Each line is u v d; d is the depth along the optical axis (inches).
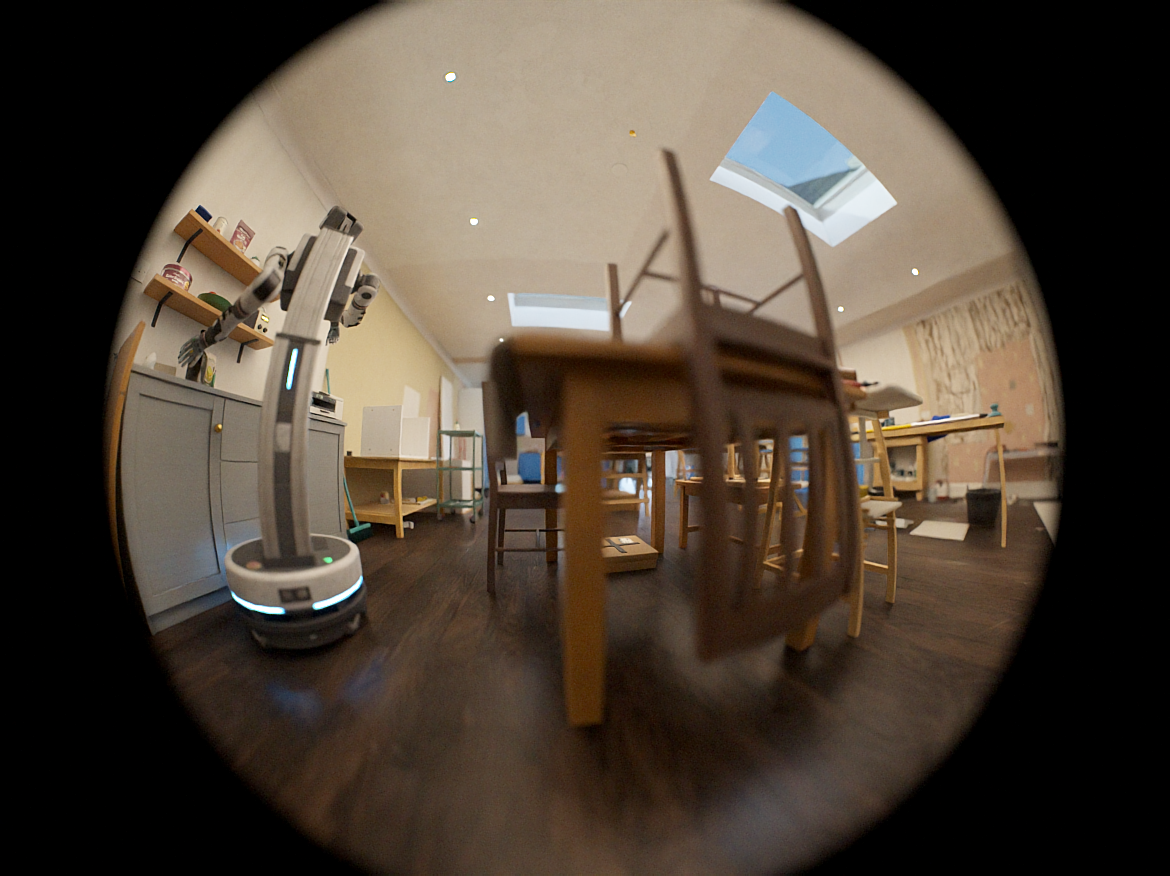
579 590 17.29
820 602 12.89
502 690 20.17
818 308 17.21
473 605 37.85
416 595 37.80
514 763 11.52
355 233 29.03
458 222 64.41
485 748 12.57
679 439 58.57
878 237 42.55
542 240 77.86
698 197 55.50
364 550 53.58
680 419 19.60
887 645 14.01
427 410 149.88
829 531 21.64
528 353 15.31
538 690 20.75
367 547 56.09
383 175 38.91
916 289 53.03
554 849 4.39
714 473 13.18
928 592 17.28
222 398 17.59
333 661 16.63
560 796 8.81
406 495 112.74
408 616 30.90
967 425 23.13
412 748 10.49
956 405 52.36
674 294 109.15
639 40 13.87
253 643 11.55
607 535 86.03
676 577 49.77
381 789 5.58
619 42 14.80
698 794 7.80
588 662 16.94
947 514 39.94
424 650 24.25
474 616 34.51
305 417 21.64
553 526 62.37
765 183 53.76
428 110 25.40
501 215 64.61
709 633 11.64
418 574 46.51
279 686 9.13
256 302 14.83
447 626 30.61
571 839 5.23
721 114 27.98
